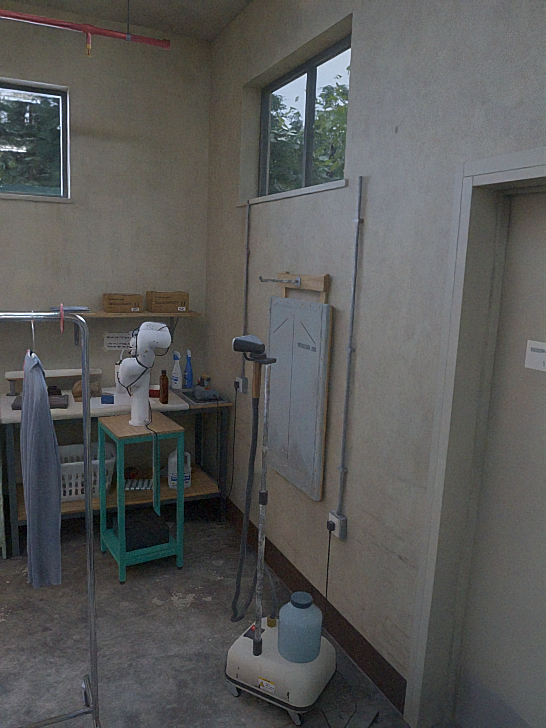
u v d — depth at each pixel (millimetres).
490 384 1959
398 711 2251
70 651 2536
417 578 2132
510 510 1911
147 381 3131
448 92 1879
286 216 2968
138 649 2573
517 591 1894
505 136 1677
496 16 1680
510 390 1892
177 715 2198
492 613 1997
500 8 1665
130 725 2137
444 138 1907
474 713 2088
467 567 2077
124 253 3866
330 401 2650
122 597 2973
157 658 2519
